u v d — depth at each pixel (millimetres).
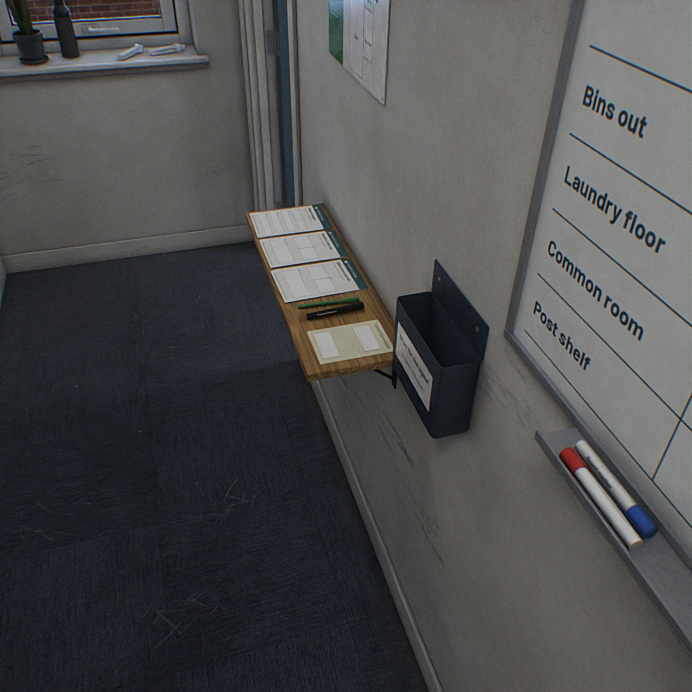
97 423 2500
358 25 1393
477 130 973
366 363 1393
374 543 2052
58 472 2310
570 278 794
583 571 896
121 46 3038
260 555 2055
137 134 3098
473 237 1046
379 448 1840
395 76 1249
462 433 1231
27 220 3196
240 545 2082
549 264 833
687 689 726
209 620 1886
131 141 3110
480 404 1130
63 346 2865
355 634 1857
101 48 3020
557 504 933
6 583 1971
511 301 933
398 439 1645
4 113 2884
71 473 2307
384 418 1737
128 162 3166
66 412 2545
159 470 2321
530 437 977
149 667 1779
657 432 689
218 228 3506
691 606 637
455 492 1320
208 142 3217
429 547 1550
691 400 634
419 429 1471
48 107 2919
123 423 2501
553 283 832
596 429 795
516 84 850
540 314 875
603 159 698
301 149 2152
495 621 1232
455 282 1143
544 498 967
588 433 803
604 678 891
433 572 1553
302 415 2543
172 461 2354
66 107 2940
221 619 1888
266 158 3155
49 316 3038
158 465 2339
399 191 1335
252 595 1948
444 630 1547
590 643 911
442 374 1083
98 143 3073
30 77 2818
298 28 1913
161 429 2478
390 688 1741
